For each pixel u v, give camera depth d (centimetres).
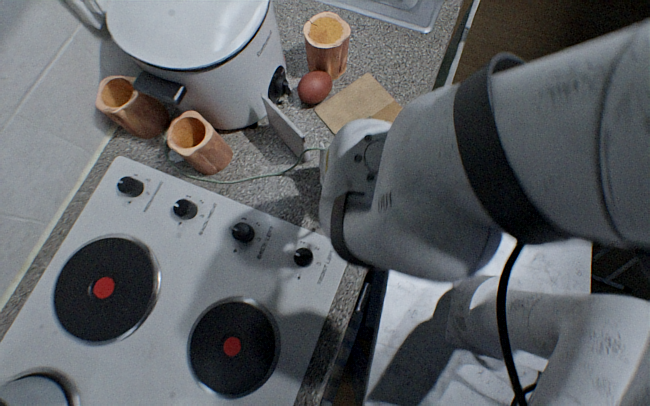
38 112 46.0
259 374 46.3
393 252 17.0
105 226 53.7
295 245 52.2
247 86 47.6
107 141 58.7
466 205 14.3
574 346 25.6
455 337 48.4
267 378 46.5
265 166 56.8
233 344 47.7
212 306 49.4
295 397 46.2
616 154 8.4
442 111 14.7
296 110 59.7
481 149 12.1
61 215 55.1
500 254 52.1
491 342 41.7
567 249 52.1
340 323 49.3
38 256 53.2
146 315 49.3
